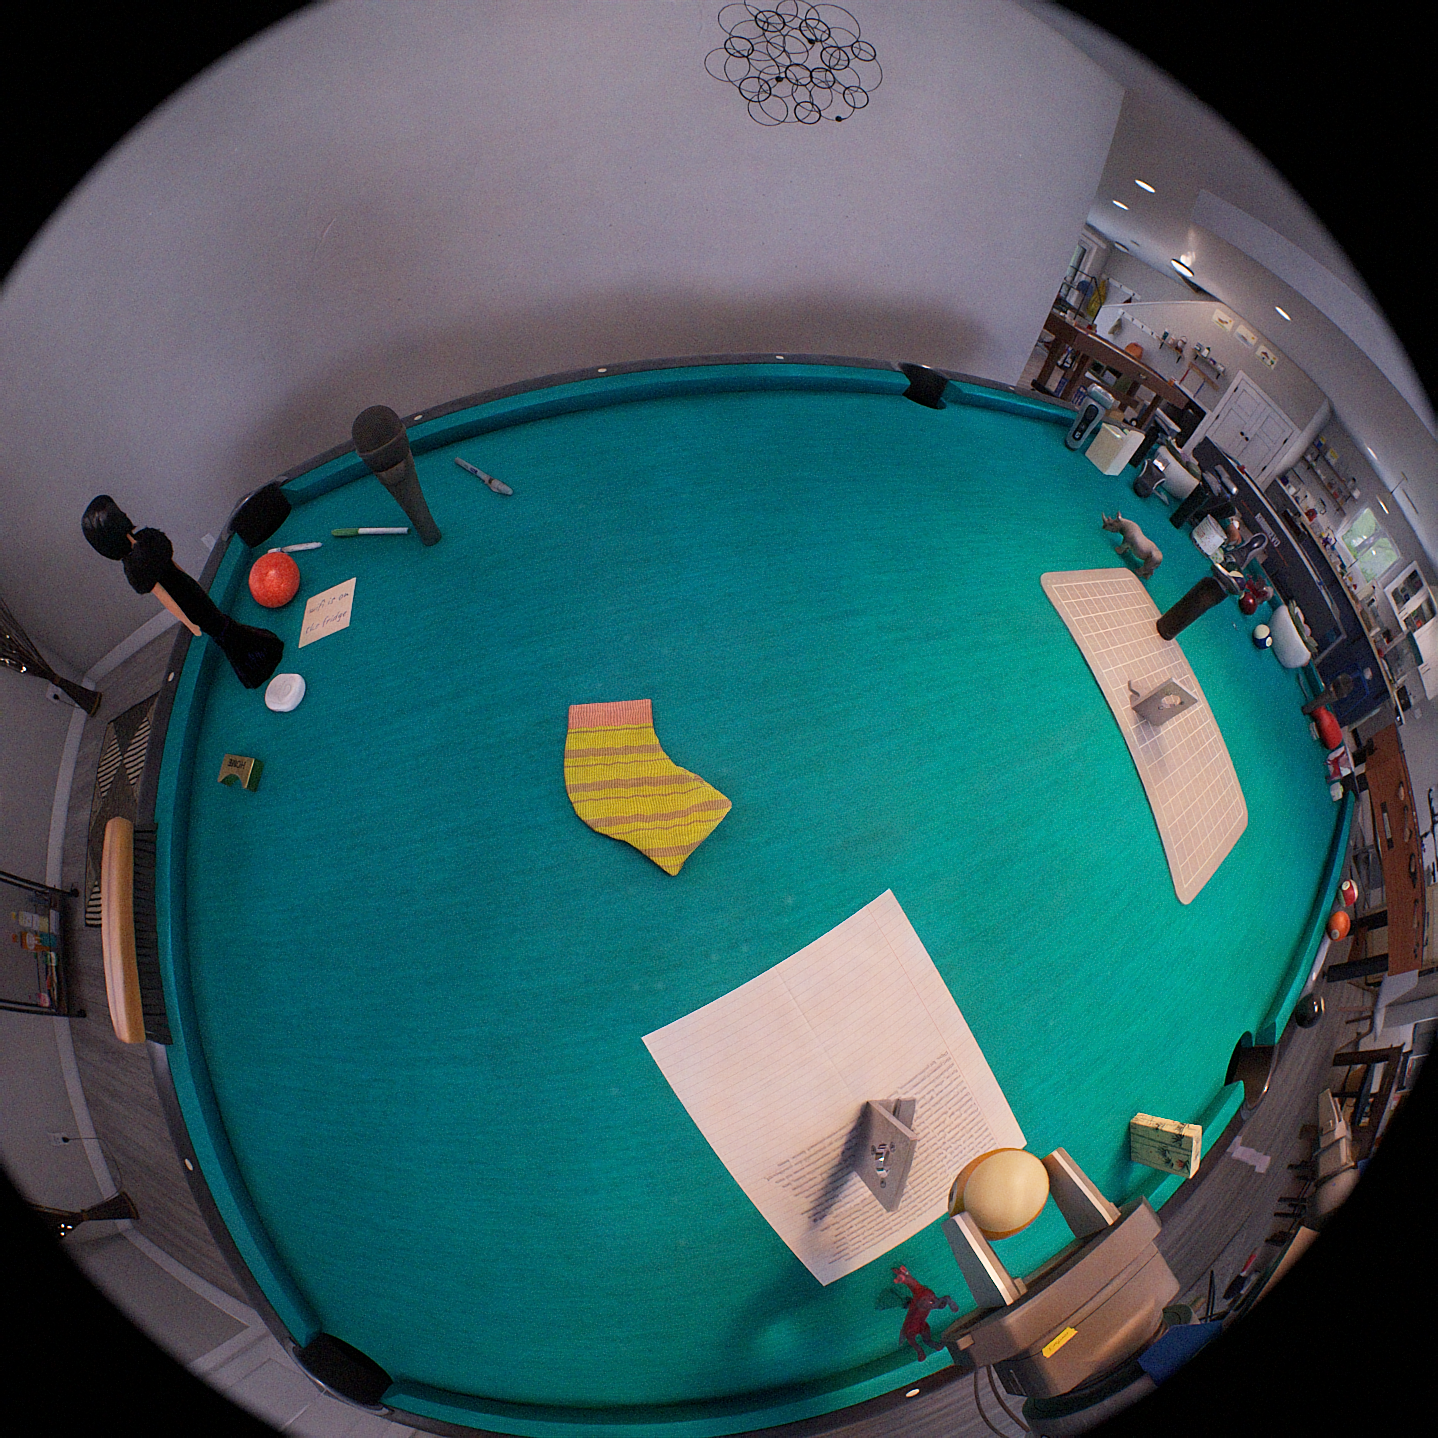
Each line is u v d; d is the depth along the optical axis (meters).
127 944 0.170
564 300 1.034
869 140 0.530
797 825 0.326
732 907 0.303
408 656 0.383
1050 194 0.518
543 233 0.792
